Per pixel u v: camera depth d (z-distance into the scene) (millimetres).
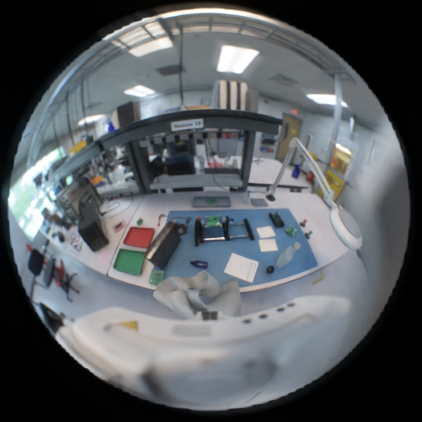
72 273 776
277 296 886
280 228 634
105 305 674
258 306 844
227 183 904
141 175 822
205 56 681
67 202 449
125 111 339
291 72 608
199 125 379
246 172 833
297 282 950
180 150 3510
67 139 1322
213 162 1461
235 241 588
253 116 335
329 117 1359
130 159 715
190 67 1033
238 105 613
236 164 1007
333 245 469
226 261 506
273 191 828
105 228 640
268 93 2153
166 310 832
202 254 537
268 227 645
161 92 2192
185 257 524
